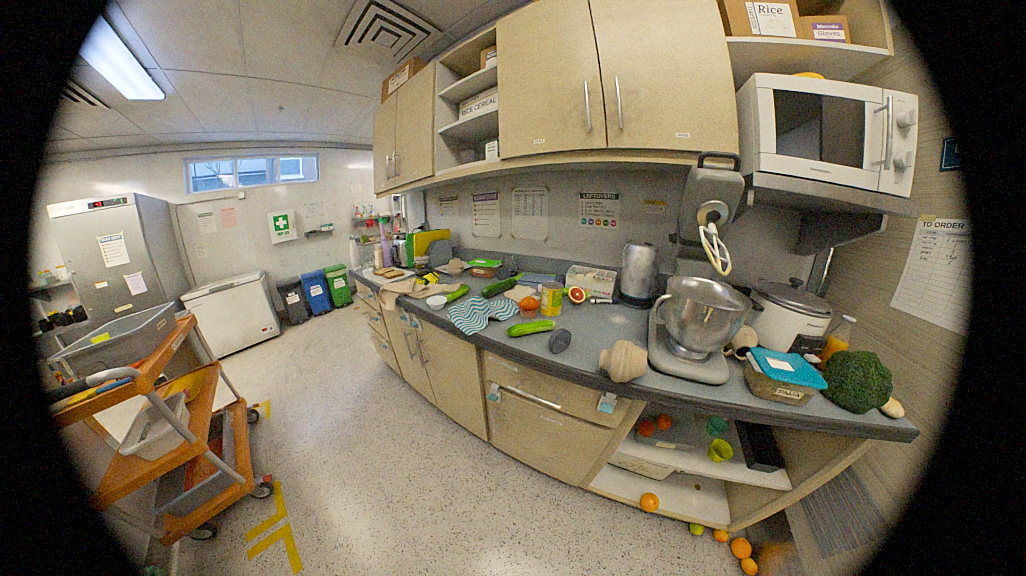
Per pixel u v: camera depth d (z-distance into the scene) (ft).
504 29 1.702
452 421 3.577
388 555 1.064
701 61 0.837
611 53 1.258
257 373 3.489
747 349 1.031
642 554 0.941
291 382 3.650
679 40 0.858
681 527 1.059
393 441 2.919
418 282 3.310
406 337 2.901
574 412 1.597
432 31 2.723
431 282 3.232
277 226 5.945
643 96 1.278
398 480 2.187
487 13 2.405
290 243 6.846
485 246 4.269
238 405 1.960
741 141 0.959
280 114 3.785
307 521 1.093
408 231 5.825
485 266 3.408
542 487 2.207
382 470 2.295
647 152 1.489
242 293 4.188
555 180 3.100
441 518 1.703
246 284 4.313
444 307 2.492
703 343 0.952
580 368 1.404
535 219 3.480
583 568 0.978
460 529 1.574
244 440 1.441
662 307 1.838
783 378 0.532
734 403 0.718
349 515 1.419
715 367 0.949
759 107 0.635
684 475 1.568
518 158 2.279
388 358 4.374
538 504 1.937
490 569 1.072
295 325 6.431
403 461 2.553
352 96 4.500
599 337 1.762
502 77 1.978
